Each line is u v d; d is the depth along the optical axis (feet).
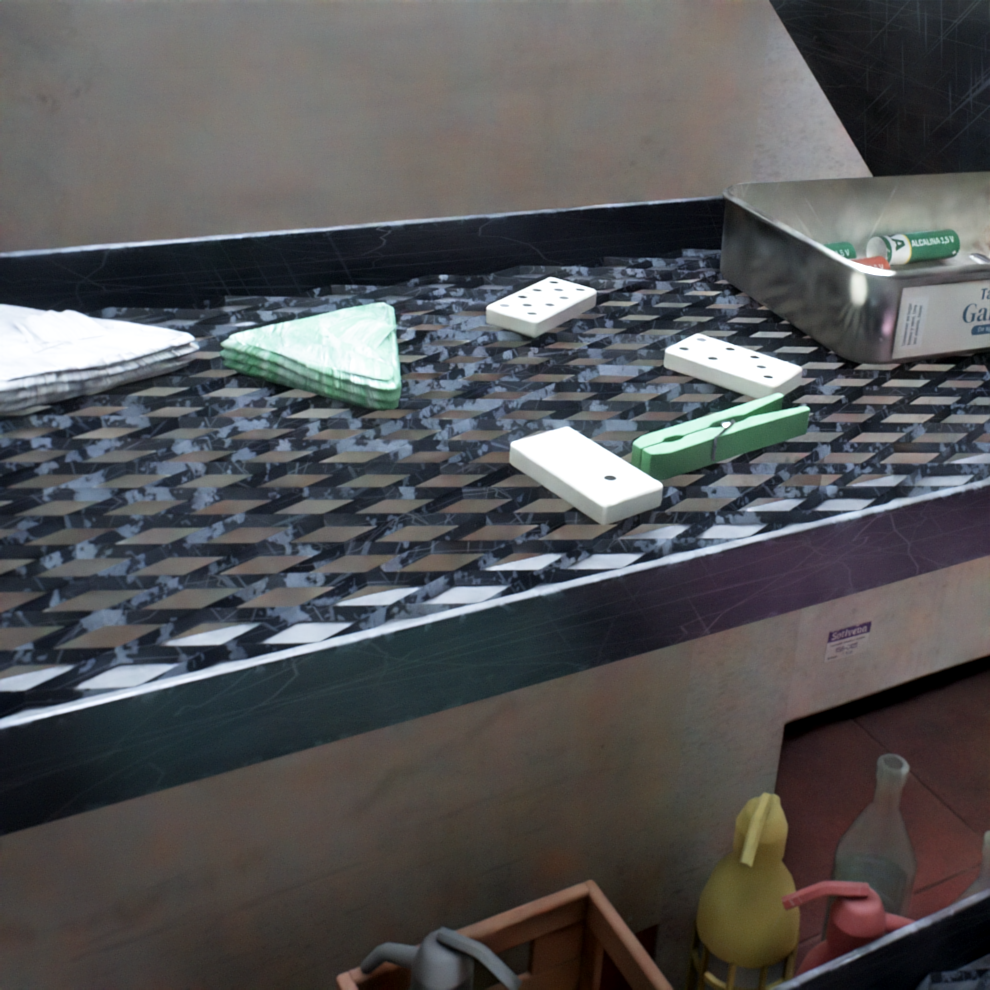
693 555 1.319
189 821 3.280
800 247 1.878
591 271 2.086
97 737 1.040
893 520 1.456
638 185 3.377
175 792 3.233
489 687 1.231
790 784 5.562
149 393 2.883
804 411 1.582
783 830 3.939
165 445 1.439
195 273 1.801
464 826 3.760
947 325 1.832
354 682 1.150
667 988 3.498
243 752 1.114
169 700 1.062
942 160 2.640
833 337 1.829
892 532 1.462
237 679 1.089
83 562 2.926
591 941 3.822
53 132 2.615
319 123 2.890
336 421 1.524
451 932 3.317
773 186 2.119
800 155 3.624
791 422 1.572
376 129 2.963
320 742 1.152
